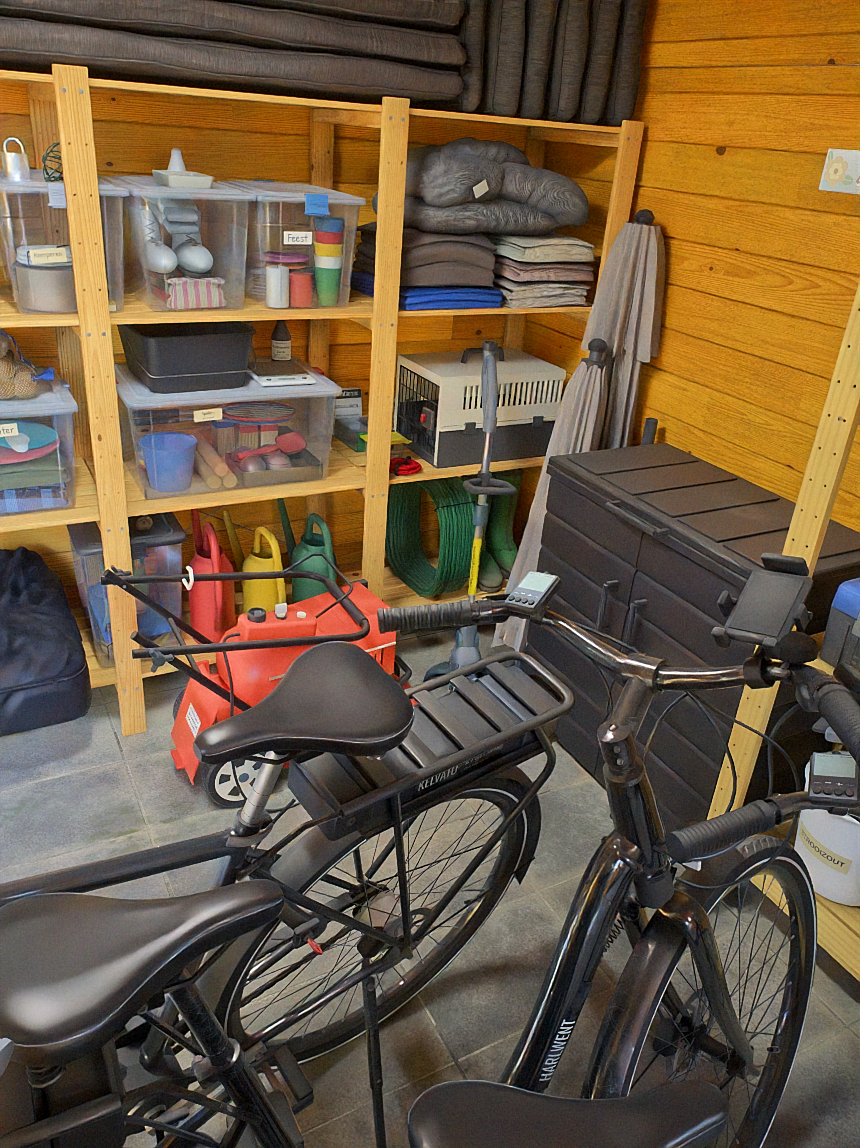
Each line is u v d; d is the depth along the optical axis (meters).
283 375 2.495
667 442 2.708
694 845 0.981
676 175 2.508
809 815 1.942
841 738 0.815
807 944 1.642
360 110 2.241
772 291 2.285
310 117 2.560
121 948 0.821
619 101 2.481
